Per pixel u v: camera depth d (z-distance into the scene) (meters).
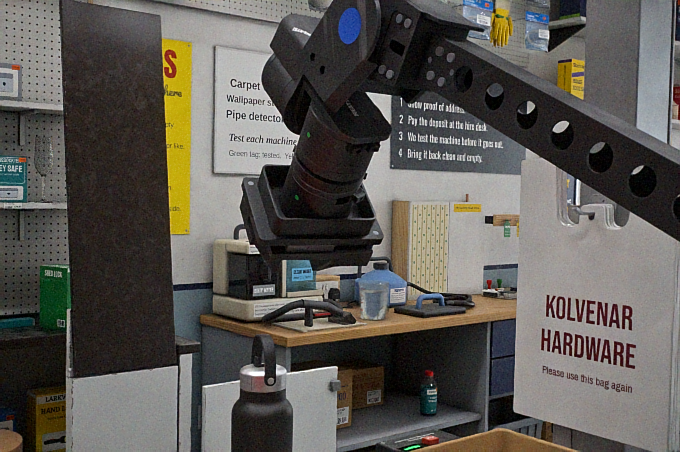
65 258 2.843
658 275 1.096
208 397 2.411
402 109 3.843
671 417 1.089
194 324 3.200
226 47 3.219
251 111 3.305
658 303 1.097
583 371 1.189
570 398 1.207
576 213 1.156
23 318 2.653
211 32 3.186
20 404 2.753
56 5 2.782
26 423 2.768
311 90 0.592
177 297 3.147
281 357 2.791
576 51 4.691
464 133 4.121
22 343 2.422
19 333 2.498
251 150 3.314
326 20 0.551
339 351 3.675
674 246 1.078
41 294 2.608
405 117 3.858
